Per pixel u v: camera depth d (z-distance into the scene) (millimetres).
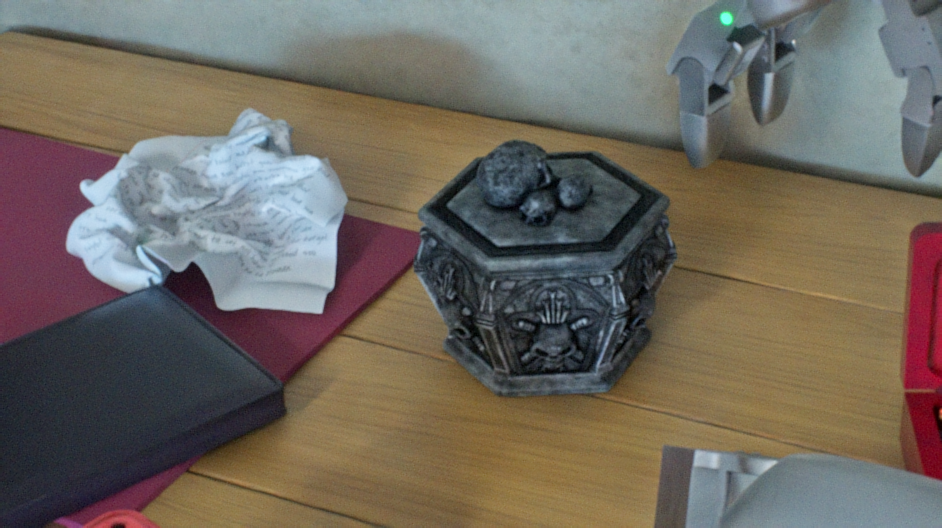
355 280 907
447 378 836
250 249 918
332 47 1117
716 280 901
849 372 827
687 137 839
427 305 892
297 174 933
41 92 1124
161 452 767
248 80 1126
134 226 911
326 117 1077
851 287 890
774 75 866
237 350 825
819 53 972
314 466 783
